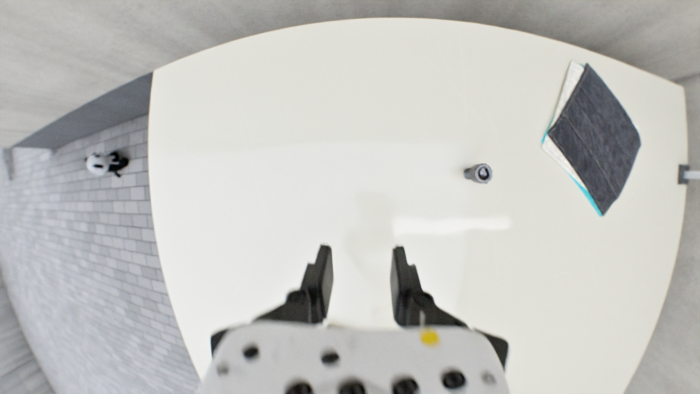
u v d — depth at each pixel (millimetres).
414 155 369
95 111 845
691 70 324
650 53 362
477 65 340
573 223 361
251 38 358
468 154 362
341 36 350
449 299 395
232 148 386
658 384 409
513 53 330
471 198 371
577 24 399
